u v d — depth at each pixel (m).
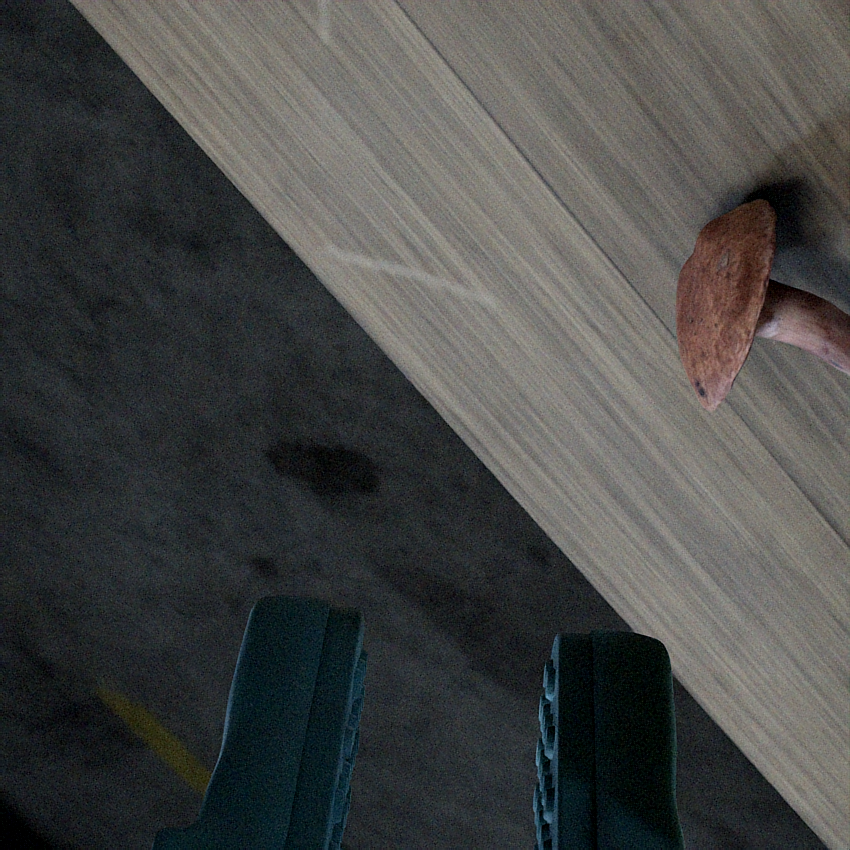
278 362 1.745
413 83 0.363
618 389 0.395
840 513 0.388
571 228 0.369
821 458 0.379
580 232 0.368
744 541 0.409
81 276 1.807
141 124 1.603
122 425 1.961
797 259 0.346
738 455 0.391
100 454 2.026
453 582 1.857
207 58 0.387
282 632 0.175
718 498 0.404
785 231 0.342
